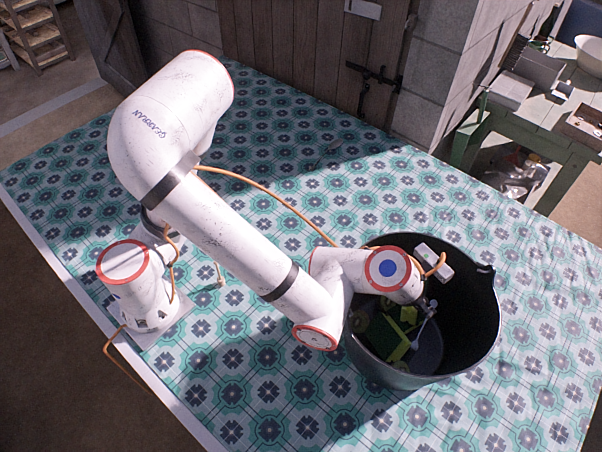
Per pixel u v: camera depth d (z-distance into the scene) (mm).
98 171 1284
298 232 1128
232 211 544
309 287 590
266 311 964
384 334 841
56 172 1280
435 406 817
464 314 846
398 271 608
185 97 513
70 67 3456
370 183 1264
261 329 932
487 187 1265
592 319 950
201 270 1038
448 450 758
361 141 1405
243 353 893
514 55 1480
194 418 799
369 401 825
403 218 1169
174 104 498
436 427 789
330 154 1354
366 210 1187
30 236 1103
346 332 751
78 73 3377
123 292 782
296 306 582
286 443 769
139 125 468
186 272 1033
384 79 1379
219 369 867
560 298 992
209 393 831
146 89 499
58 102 3057
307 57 1583
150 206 496
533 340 915
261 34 1682
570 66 1925
